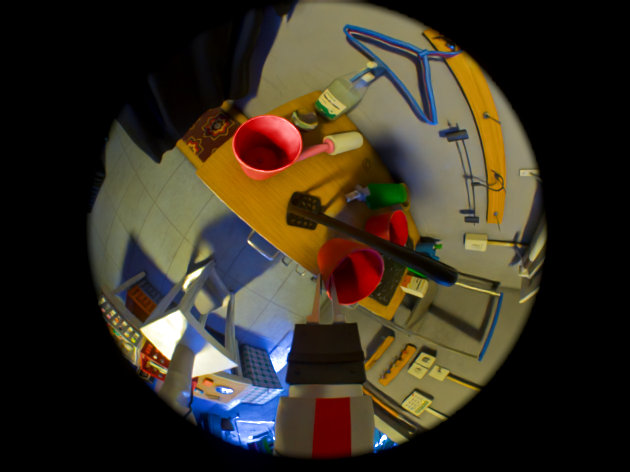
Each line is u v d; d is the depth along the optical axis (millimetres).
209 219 876
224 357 307
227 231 951
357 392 50
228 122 542
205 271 637
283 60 229
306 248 320
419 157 330
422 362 385
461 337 318
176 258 729
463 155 202
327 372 71
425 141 271
